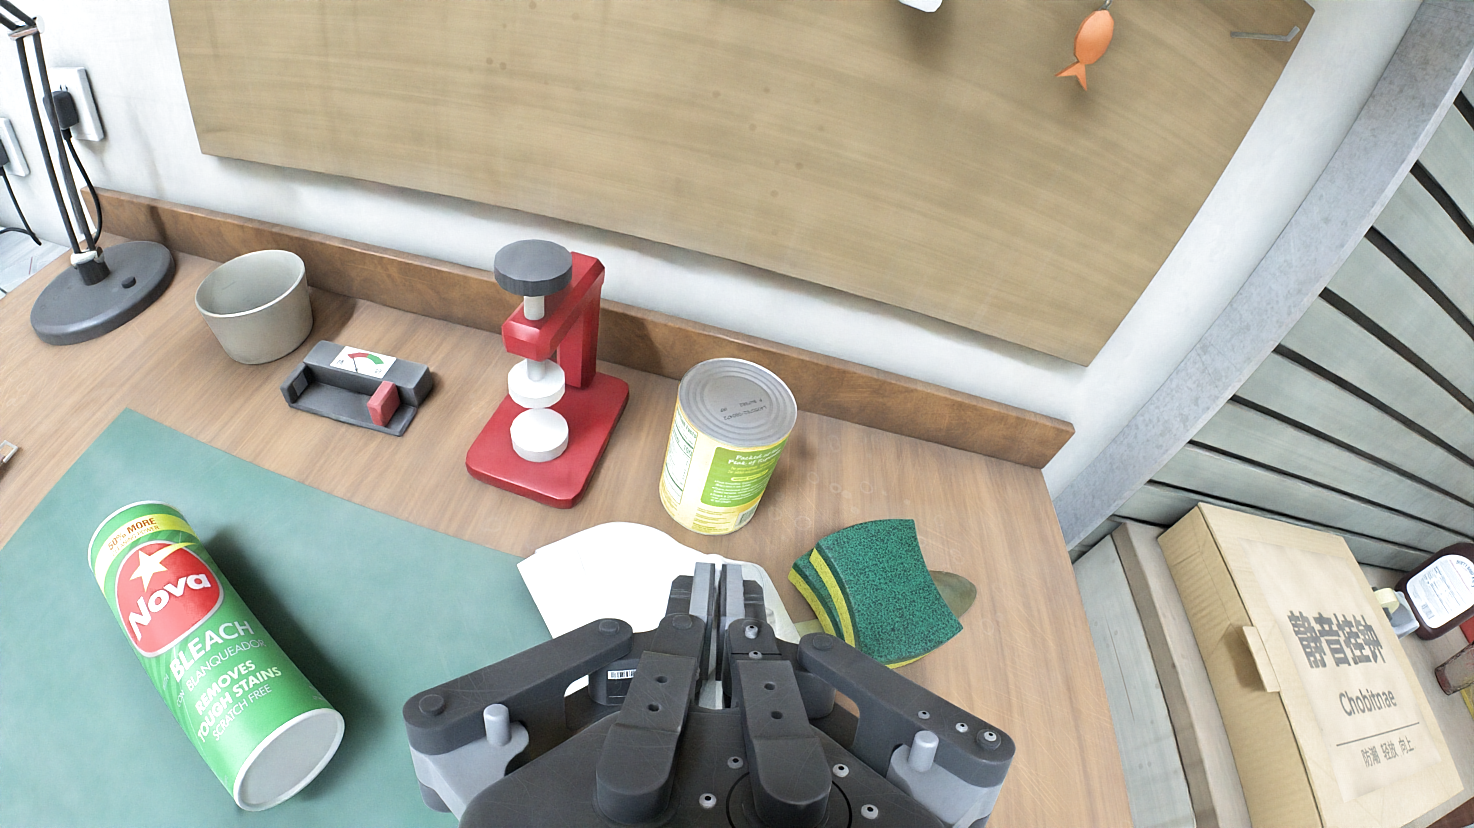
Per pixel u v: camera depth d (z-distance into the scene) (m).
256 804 0.158
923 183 0.340
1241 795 0.278
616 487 0.383
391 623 0.267
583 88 0.318
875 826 0.072
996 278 0.380
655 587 0.183
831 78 0.302
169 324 0.361
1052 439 0.482
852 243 0.377
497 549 0.324
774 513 0.401
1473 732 0.326
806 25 0.282
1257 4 0.217
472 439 0.379
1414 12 0.187
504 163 0.357
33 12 0.242
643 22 0.288
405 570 0.292
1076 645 0.366
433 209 0.404
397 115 0.333
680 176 0.356
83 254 0.319
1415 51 0.194
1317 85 0.247
